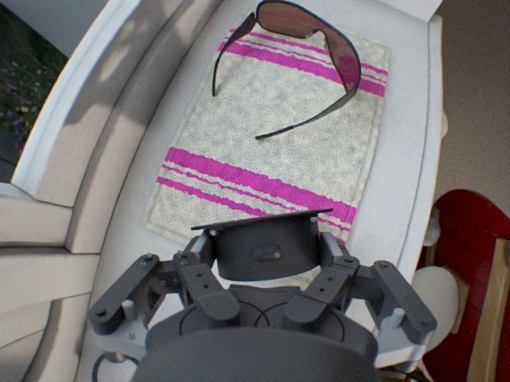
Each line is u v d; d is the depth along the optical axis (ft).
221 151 0.870
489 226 1.708
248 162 0.859
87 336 0.810
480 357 1.649
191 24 0.890
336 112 0.869
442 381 2.174
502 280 1.470
